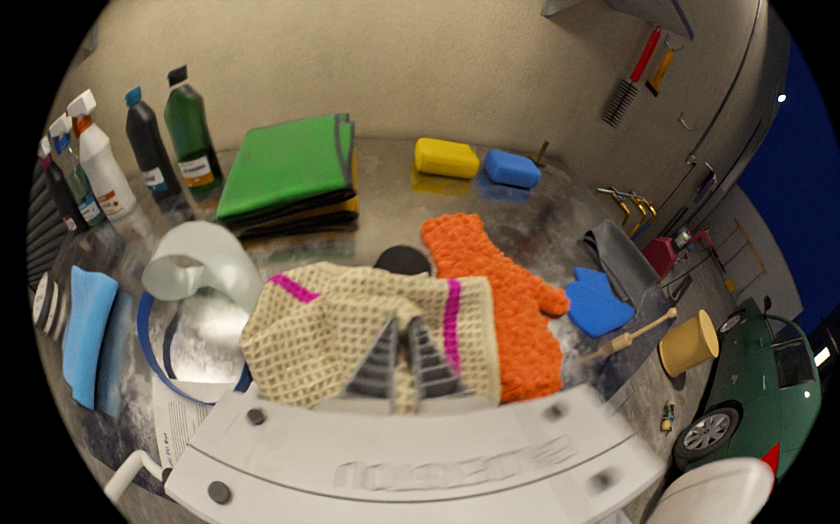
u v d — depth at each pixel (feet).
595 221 1.550
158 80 0.429
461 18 0.939
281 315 0.592
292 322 0.557
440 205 1.171
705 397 3.650
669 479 1.975
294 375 0.495
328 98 1.131
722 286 10.252
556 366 0.715
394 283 0.628
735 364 2.793
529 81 1.385
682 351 3.688
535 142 1.896
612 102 1.651
